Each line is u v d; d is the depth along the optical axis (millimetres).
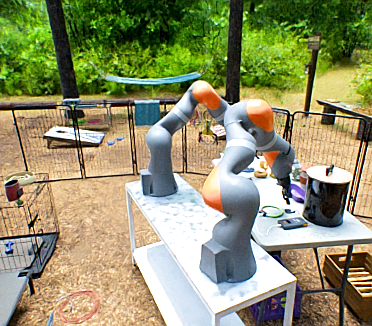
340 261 2355
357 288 2169
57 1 6510
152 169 2042
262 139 1535
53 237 2911
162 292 2064
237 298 1256
